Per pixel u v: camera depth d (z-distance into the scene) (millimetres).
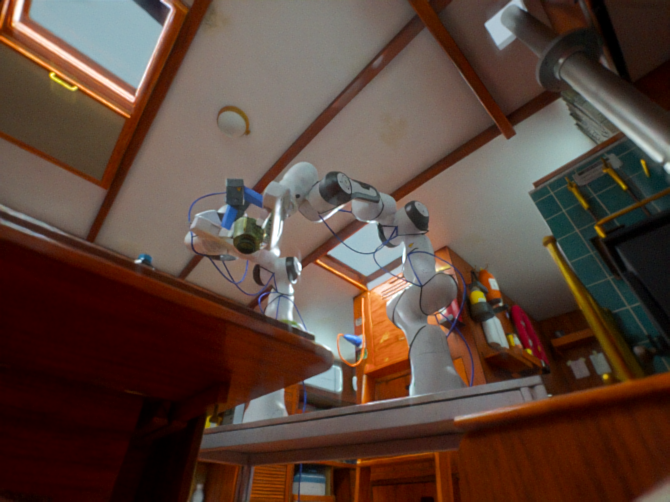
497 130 1413
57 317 388
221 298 409
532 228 1967
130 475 785
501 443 385
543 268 2301
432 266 1039
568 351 2684
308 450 1077
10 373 527
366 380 1959
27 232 293
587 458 322
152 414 664
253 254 905
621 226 713
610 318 638
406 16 1118
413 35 1135
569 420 346
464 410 599
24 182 1698
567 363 2652
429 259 1065
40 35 1214
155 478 717
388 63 1216
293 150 1549
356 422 694
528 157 1555
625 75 885
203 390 616
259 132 1514
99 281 326
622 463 302
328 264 2339
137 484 786
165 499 634
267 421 811
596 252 755
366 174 1695
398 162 1627
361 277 2544
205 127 1495
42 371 541
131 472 789
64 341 443
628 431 308
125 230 1987
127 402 622
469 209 1867
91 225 1942
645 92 844
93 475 540
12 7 1094
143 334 424
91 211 1865
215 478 2399
